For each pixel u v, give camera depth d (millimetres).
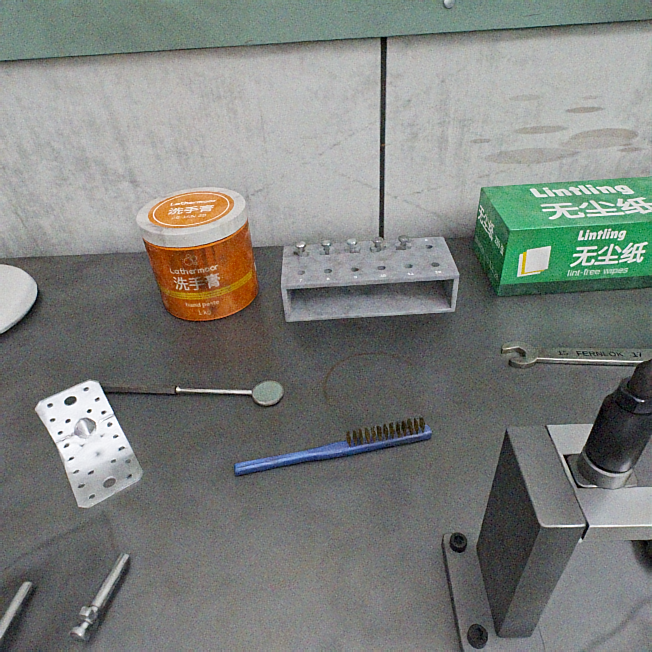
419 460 423
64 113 642
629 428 213
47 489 421
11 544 384
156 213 566
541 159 671
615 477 233
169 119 645
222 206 571
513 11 551
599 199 591
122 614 339
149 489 416
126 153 673
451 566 341
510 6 548
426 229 738
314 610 333
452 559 345
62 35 571
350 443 424
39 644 327
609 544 357
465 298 603
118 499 410
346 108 634
